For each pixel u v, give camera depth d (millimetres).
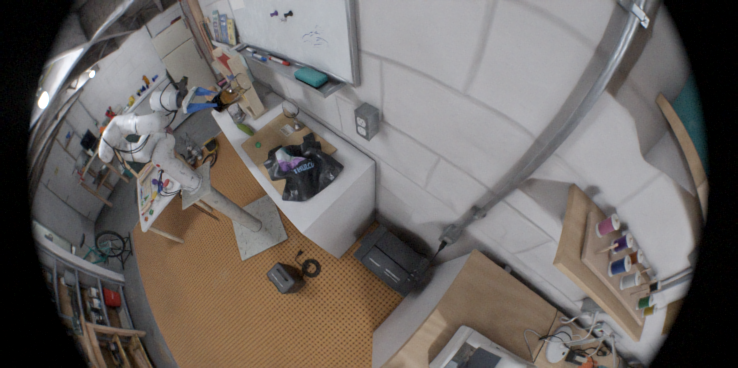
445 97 375
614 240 161
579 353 274
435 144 495
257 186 1626
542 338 389
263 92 1097
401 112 502
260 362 870
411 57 360
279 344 968
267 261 1291
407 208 903
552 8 124
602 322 260
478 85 303
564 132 206
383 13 318
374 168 831
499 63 246
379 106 546
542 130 259
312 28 457
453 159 483
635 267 117
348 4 327
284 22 508
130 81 1376
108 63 843
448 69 324
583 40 118
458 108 371
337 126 823
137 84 1520
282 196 716
